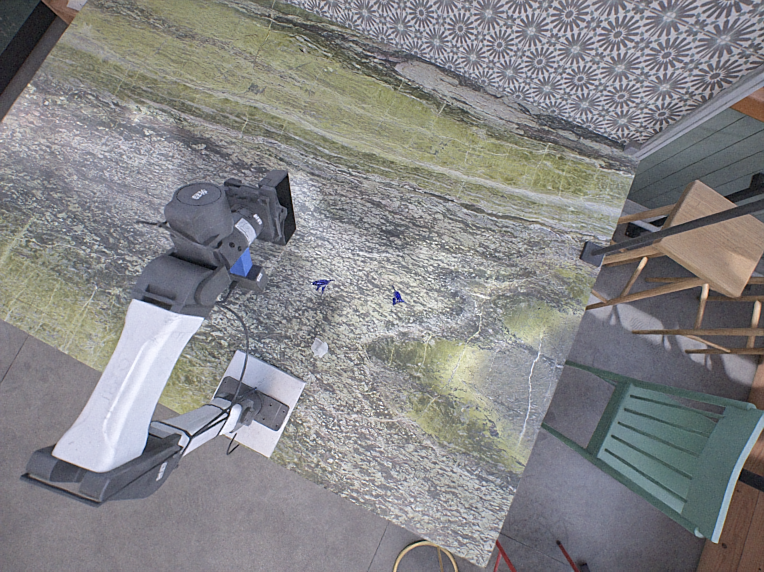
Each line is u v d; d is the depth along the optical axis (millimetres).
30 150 821
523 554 1451
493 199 811
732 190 1234
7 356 1557
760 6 477
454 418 736
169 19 879
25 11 1696
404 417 735
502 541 1458
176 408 734
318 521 1465
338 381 746
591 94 744
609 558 1450
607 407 1171
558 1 596
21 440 1503
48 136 827
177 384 742
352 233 796
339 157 824
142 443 323
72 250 785
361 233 796
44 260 781
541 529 1466
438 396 742
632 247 1658
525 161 826
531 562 1446
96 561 1432
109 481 274
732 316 1611
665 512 777
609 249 718
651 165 1302
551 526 1468
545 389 746
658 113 713
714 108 629
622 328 1599
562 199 812
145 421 325
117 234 791
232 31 874
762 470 1381
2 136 826
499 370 752
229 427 557
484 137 835
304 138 831
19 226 792
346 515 1469
